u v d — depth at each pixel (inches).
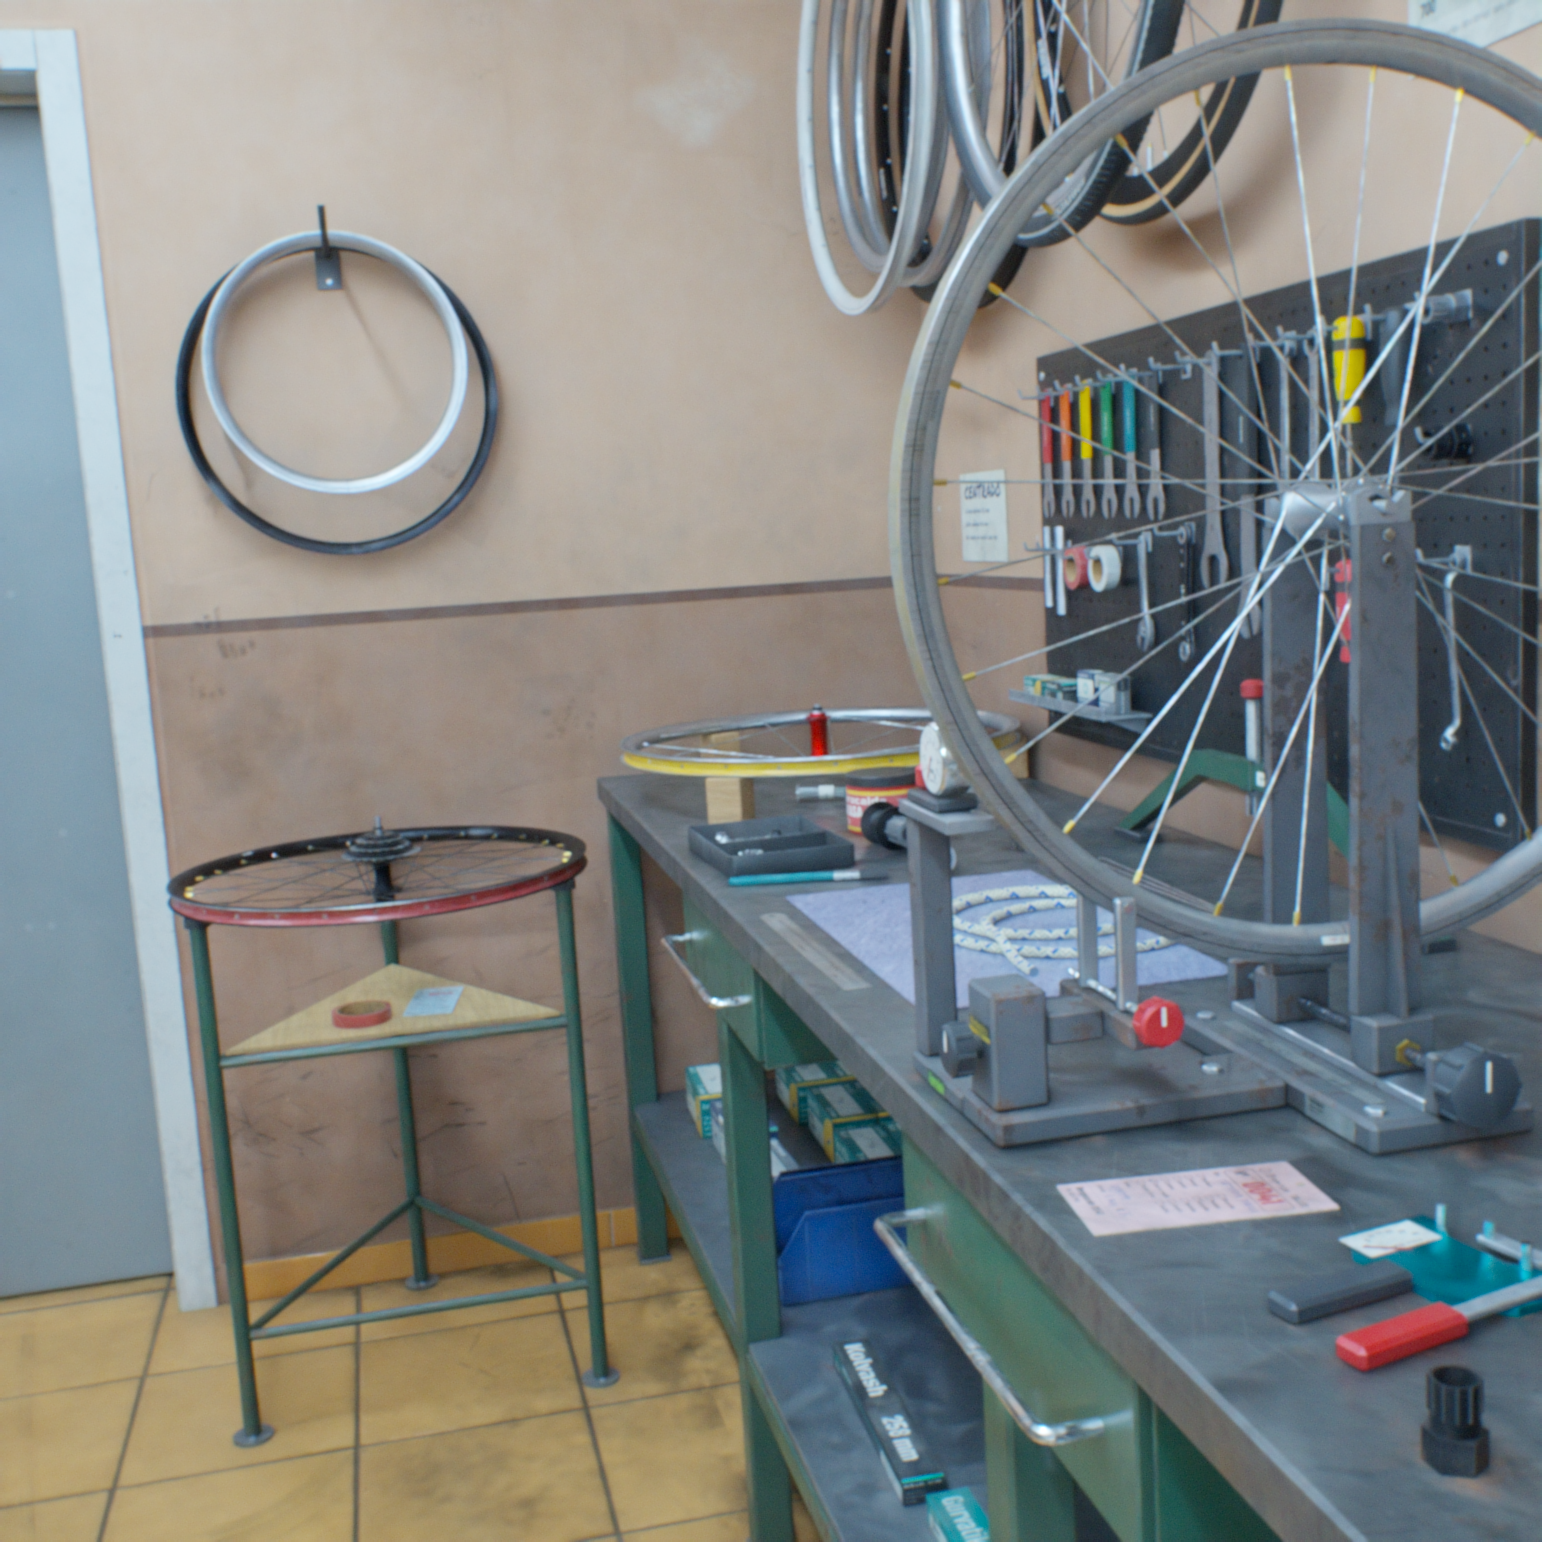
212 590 111.74
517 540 115.83
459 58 110.98
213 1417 102.57
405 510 113.89
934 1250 49.60
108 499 109.27
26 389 113.31
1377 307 65.74
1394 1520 27.52
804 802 101.83
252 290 109.92
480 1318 113.58
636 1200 120.54
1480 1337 33.26
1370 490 44.11
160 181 107.85
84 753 117.11
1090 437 92.04
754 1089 81.44
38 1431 102.12
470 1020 100.50
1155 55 66.36
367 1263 119.61
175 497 110.48
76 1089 119.87
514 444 114.96
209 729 112.83
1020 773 105.86
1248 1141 44.09
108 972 119.34
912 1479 68.48
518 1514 90.48
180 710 112.25
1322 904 49.45
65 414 114.06
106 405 108.53
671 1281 117.49
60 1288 122.19
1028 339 101.59
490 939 118.95
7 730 115.78
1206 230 79.59
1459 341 61.08
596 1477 93.59
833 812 97.73
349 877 116.17
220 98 108.02
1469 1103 41.37
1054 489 98.01
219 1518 91.73
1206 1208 39.96
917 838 49.45
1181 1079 46.55
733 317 117.23
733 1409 99.94
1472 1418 28.48
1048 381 97.46
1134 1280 36.57
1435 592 63.77
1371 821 44.43
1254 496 76.09
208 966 95.63
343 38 109.22
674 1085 123.42
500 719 117.13
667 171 114.94
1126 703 88.35
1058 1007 45.56
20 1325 116.60
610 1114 122.59
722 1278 90.48
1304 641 48.22
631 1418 99.60
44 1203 120.38
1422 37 44.02
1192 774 77.55
